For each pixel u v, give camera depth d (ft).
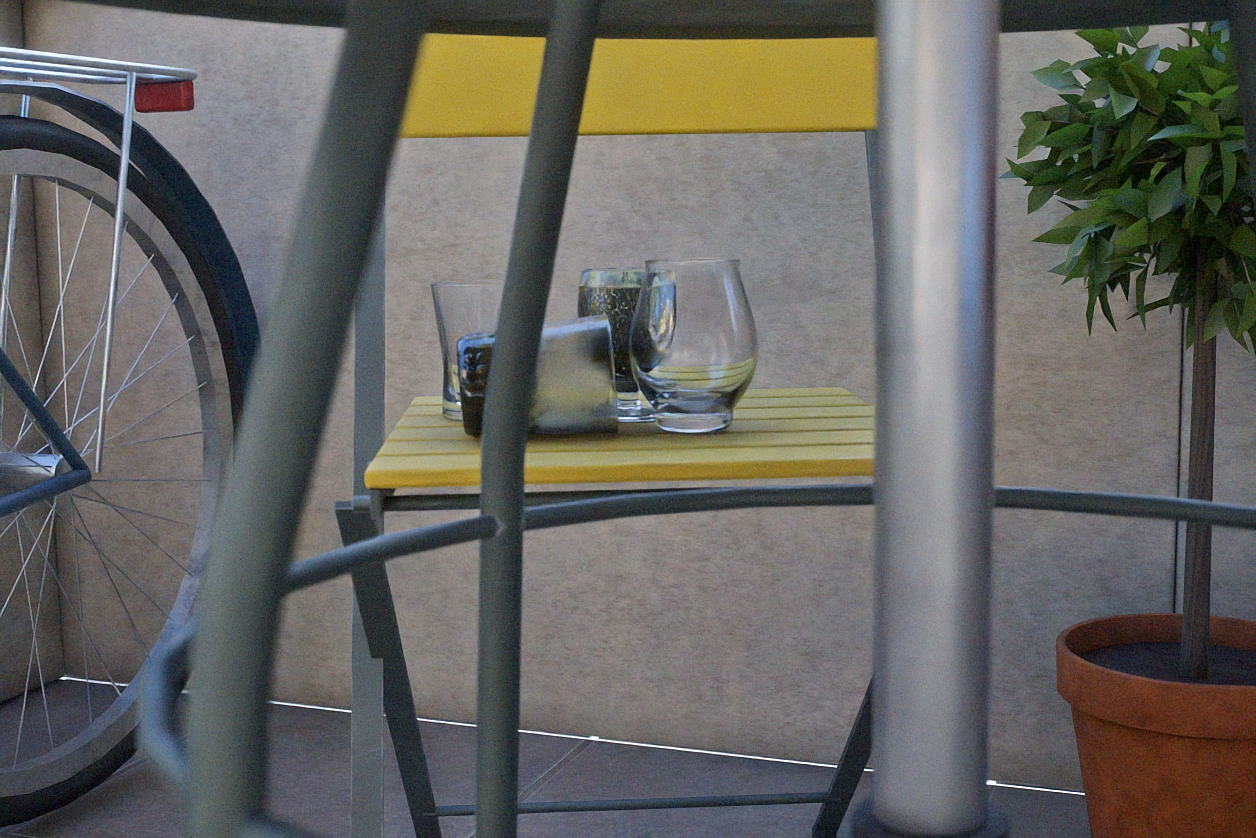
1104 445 5.106
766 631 5.608
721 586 5.648
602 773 5.541
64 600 6.740
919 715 1.815
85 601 6.699
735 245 5.465
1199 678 4.528
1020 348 5.162
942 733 1.812
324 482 6.191
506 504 2.521
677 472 3.035
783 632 5.586
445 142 5.812
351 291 1.301
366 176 1.293
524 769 5.593
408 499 3.084
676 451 3.163
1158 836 4.370
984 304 1.763
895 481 1.797
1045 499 2.656
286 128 6.046
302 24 2.687
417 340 5.961
